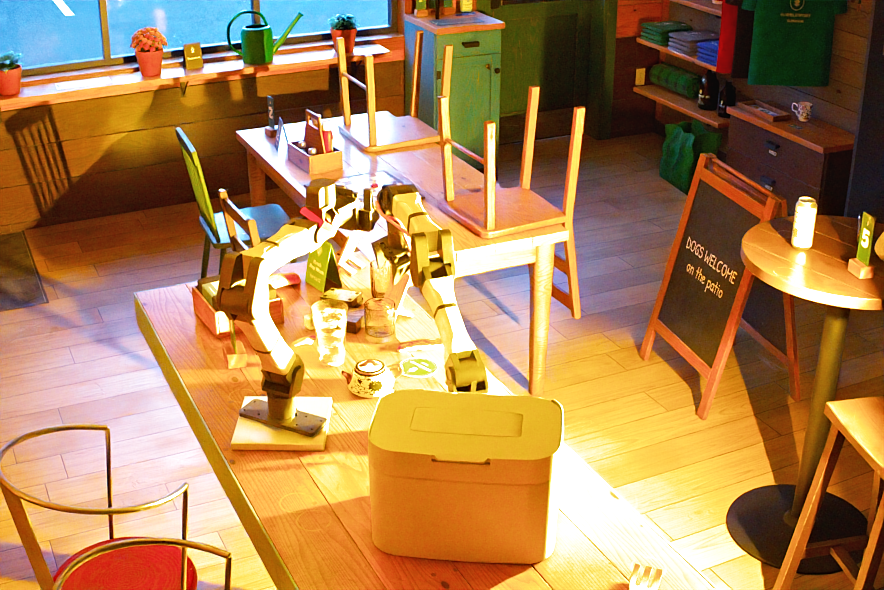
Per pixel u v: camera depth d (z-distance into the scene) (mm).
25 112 6174
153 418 4610
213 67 6416
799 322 5422
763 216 4342
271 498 2342
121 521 3978
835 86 6373
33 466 4276
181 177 6730
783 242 3588
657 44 7379
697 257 4753
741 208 4491
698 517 4027
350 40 6674
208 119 6665
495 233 4374
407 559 2167
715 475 4264
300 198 4831
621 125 7981
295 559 2163
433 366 2849
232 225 4483
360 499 2343
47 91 6002
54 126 6277
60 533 3904
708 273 4669
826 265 3428
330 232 2569
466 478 2074
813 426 3749
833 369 3645
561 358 5095
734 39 6472
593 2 7653
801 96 6646
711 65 6922
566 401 4759
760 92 6973
